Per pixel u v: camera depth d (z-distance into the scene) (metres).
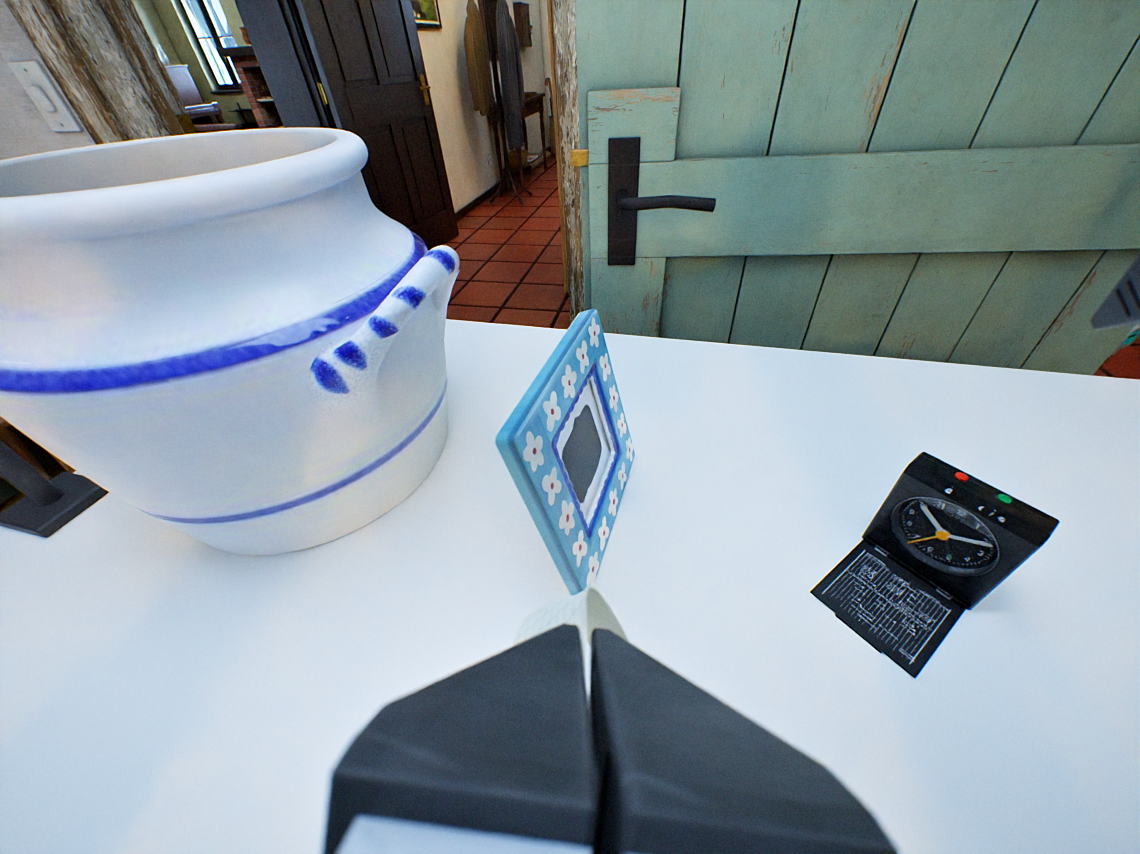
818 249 0.650
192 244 0.231
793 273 0.691
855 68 0.528
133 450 0.253
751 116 0.566
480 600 0.327
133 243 0.219
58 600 0.342
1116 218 0.597
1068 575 0.323
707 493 0.396
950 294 0.696
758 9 0.501
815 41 0.515
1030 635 0.292
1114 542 0.341
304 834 0.232
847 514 0.372
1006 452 0.418
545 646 0.083
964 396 0.484
